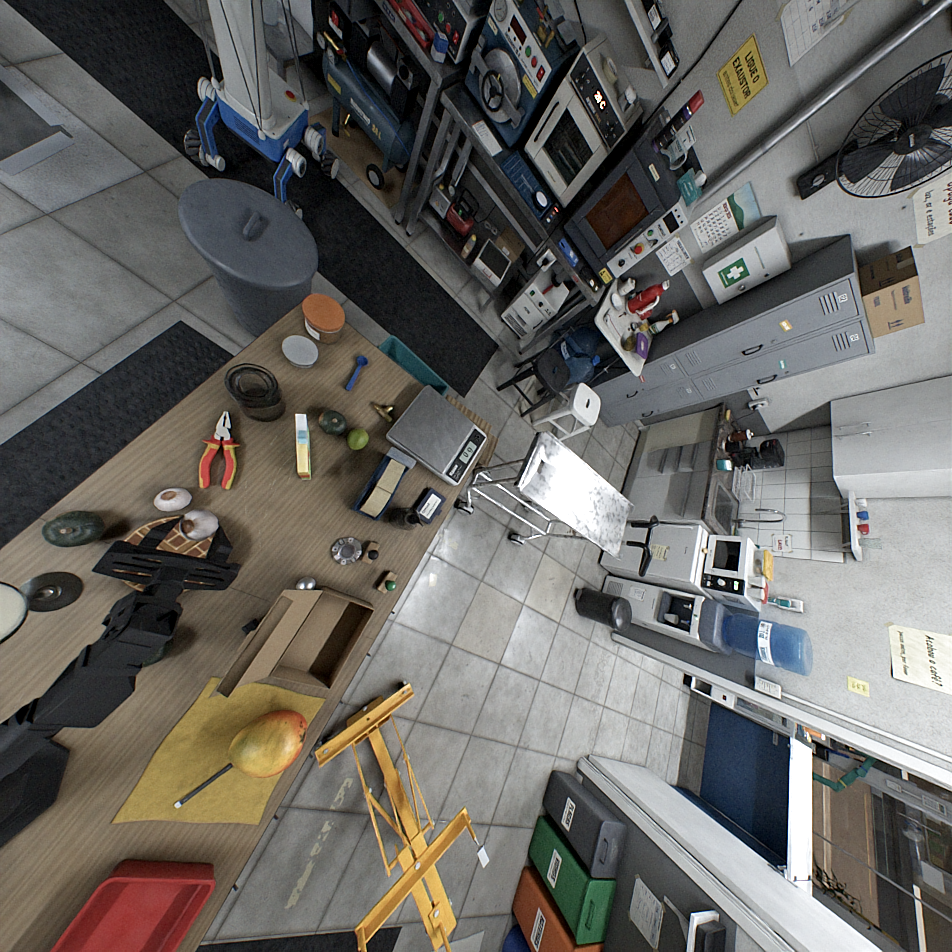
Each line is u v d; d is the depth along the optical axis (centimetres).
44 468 109.6
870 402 208.4
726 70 132.1
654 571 229.8
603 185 145.7
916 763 136.3
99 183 125.7
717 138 148.8
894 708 149.1
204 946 118.3
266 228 109.5
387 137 170.9
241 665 55.5
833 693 165.5
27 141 116.1
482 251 206.3
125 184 130.1
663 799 226.3
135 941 56.7
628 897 177.4
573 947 161.6
